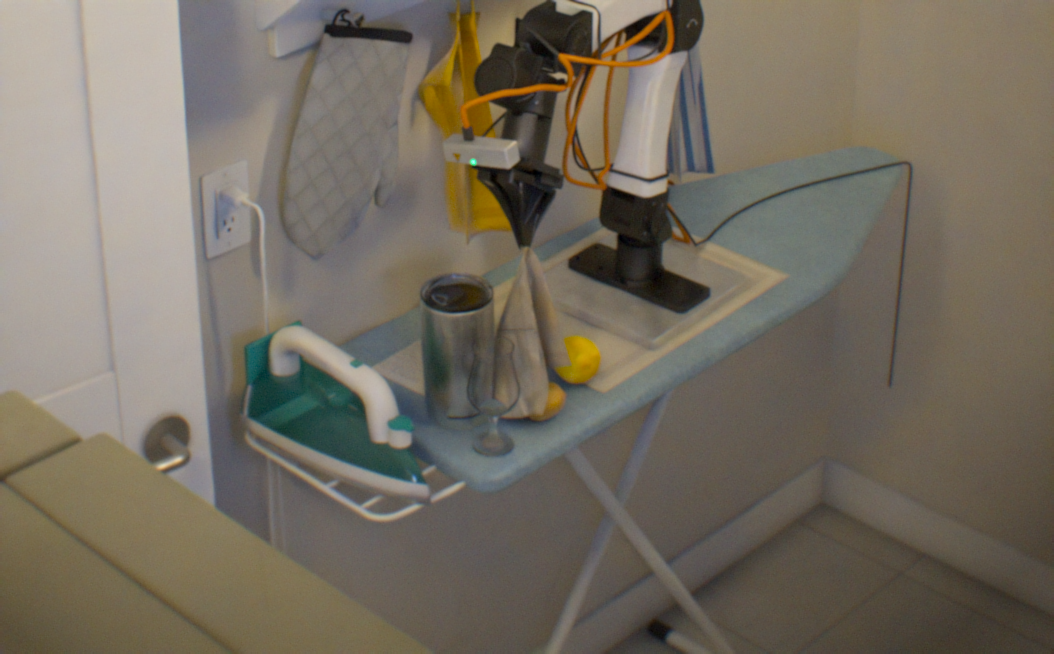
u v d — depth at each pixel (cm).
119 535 28.1
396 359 277.8
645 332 280.6
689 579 368.6
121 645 26.1
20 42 218.7
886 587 370.8
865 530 386.4
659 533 359.3
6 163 222.3
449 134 287.7
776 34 340.1
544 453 259.6
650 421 312.3
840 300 378.3
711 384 356.8
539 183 258.2
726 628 361.5
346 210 271.7
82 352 236.5
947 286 359.7
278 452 261.2
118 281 235.8
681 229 298.9
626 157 282.8
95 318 236.2
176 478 250.4
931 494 375.8
